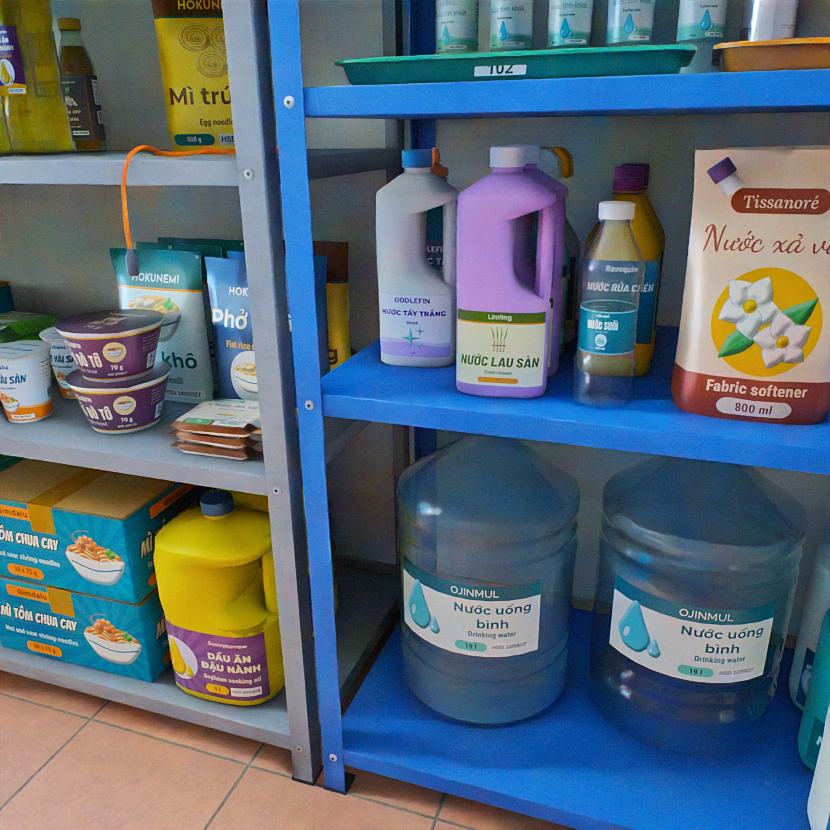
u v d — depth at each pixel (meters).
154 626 1.182
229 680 1.125
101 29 1.295
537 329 0.816
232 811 1.062
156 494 1.162
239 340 1.065
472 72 0.728
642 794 0.984
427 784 1.030
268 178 0.807
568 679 1.191
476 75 0.725
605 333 0.783
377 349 1.043
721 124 1.034
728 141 1.039
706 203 0.744
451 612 1.027
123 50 1.294
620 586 1.017
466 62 0.724
